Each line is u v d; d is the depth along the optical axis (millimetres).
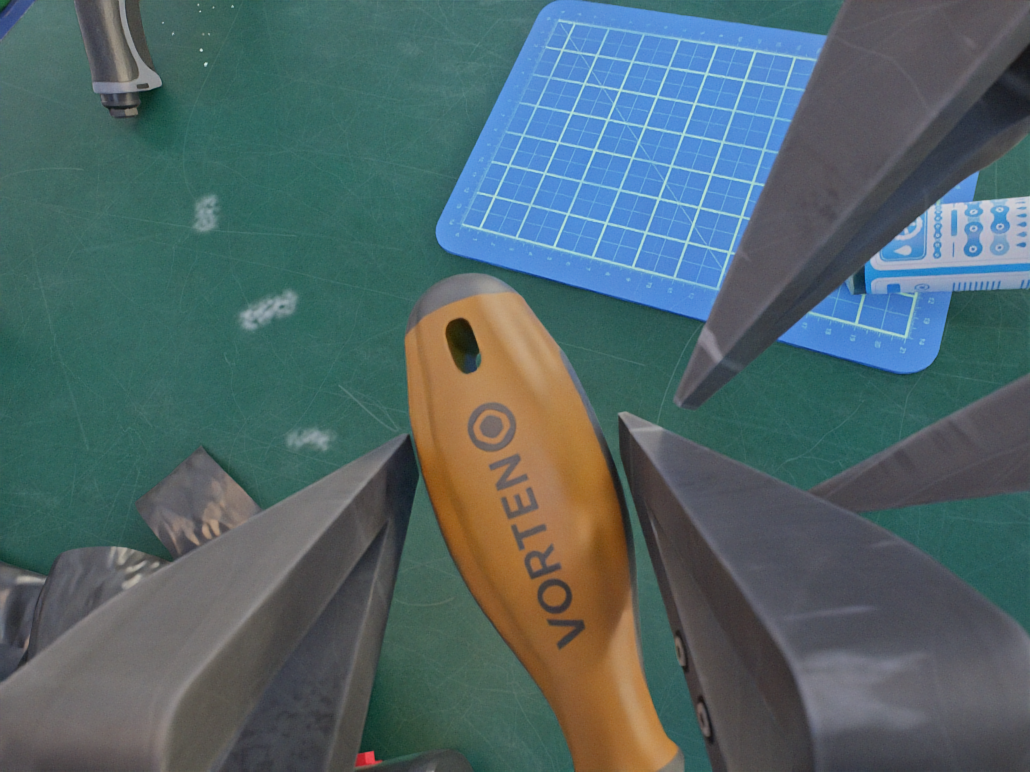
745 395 385
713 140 446
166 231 502
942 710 55
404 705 357
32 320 493
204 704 67
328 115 516
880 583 66
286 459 420
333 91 524
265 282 470
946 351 375
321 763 94
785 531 78
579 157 460
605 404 397
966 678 56
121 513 426
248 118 529
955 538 342
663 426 387
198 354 458
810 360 386
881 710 55
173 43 575
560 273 430
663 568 108
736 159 438
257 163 510
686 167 442
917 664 57
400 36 533
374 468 116
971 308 381
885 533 75
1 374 480
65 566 380
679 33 483
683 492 92
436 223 463
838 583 67
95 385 463
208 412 441
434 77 511
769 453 372
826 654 58
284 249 477
